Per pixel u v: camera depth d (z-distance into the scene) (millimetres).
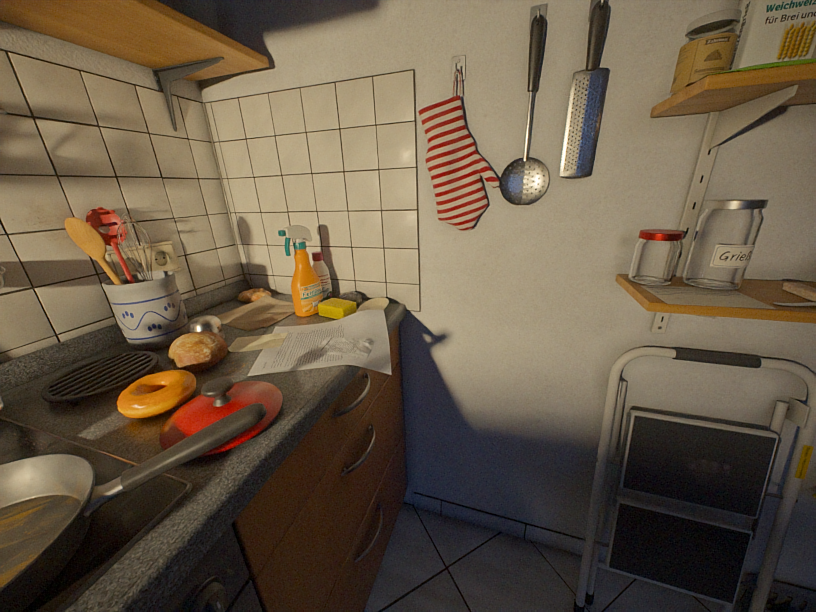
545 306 785
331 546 624
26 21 537
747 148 570
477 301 837
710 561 748
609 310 741
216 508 334
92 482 308
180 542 301
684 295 550
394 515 1027
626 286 634
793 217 583
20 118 560
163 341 682
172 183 817
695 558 757
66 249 631
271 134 849
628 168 635
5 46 541
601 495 841
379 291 915
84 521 293
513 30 616
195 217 883
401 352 974
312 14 719
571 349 802
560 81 621
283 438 429
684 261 651
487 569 997
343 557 681
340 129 787
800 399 682
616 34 572
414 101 711
